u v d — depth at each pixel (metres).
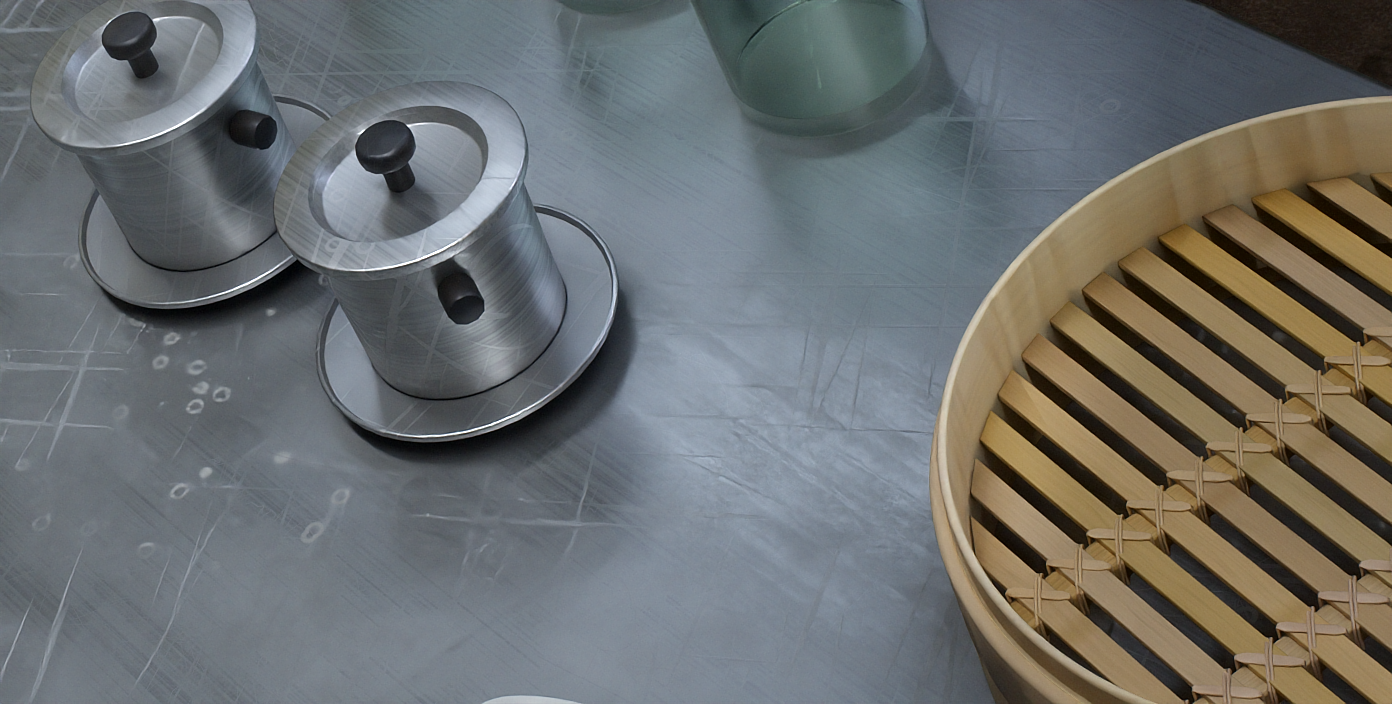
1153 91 0.929
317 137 0.938
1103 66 0.944
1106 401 0.805
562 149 1.004
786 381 0.900
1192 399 0.796
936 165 0.940
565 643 0.862
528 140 1.013
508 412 0.917
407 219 0.904
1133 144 0.917
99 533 0.957
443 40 1.065
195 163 0.983
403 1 1.087
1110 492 0.832
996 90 0.953
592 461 0.905
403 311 0.906
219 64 0.980
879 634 0.826
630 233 0.966
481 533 0.901
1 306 1.049
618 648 0.854
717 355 0.917
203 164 0.984
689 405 0.907
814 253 0.932
